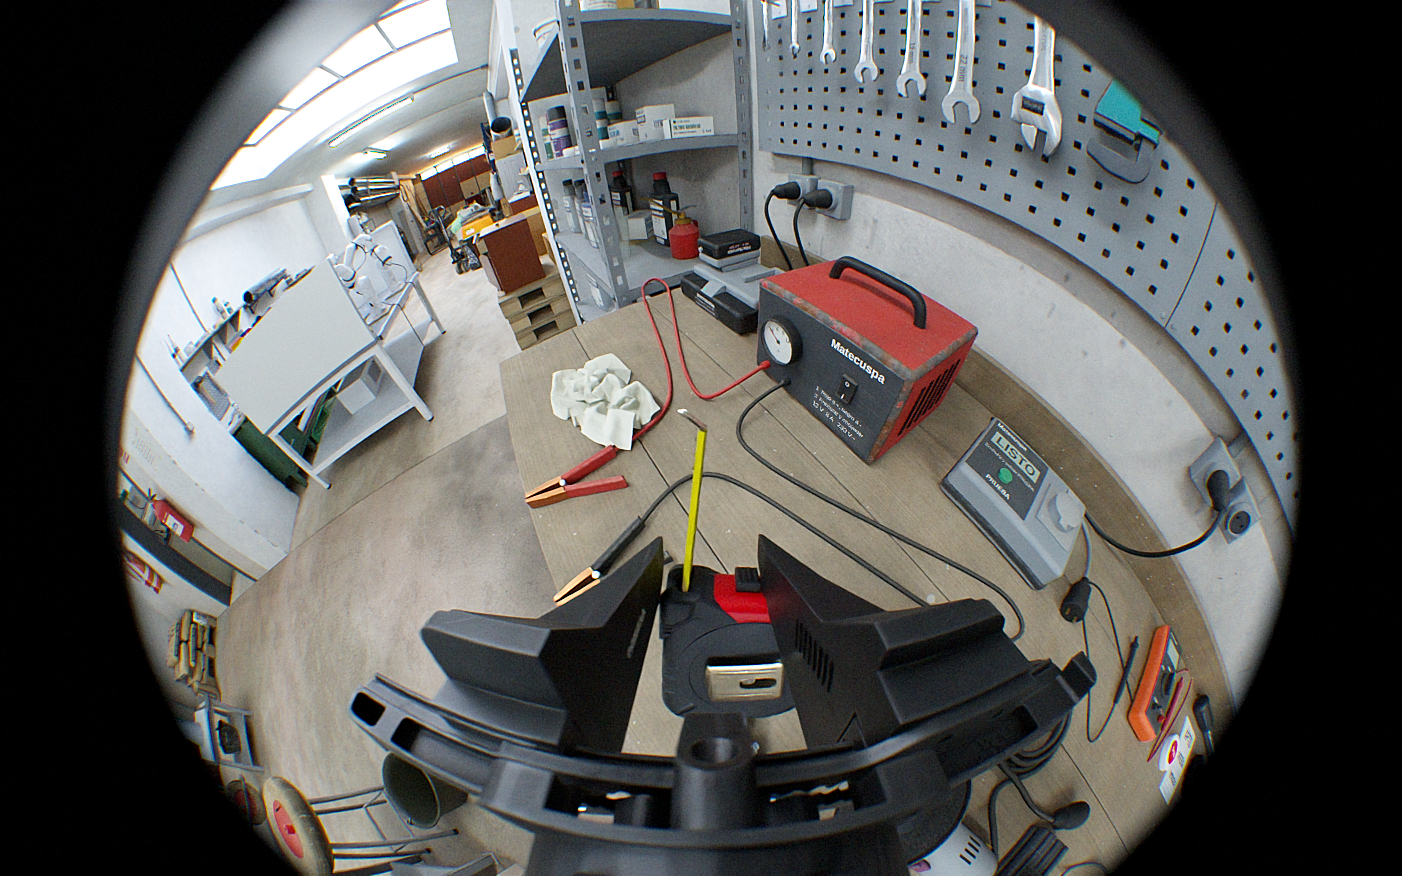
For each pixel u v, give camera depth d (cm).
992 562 29.2
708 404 48.5
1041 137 15.1
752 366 53.3
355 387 158.1
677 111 73.4
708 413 47.4
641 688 25.7
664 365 54.9
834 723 5.1
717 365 54.0
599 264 89.0
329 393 241.7
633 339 60.7
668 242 91.4
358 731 56.9
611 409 43.7
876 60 24.7
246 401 74.7
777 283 39.2
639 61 58.3
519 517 136.8
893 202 44.2
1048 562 22.5
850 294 37.1
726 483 40.0
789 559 9.6
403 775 44.9
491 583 116.4
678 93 67.5
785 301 37.9
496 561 122.9
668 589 10.6
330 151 139.0
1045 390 35.2
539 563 122.7
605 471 42.2
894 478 38.3
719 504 38.3
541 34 47.2
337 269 108.6
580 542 36.0
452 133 439.5
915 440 41.7
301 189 153.8
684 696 10.5
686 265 82.0
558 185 115.9
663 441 44.7
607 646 6.4
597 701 5.6
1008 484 29.0
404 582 113.1
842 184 48.1
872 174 44.0
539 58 39.5
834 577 31.6
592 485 38.7
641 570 9.1
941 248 41.6
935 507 35.0
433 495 145.9
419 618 102.6
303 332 92.2
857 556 32.2
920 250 45.3
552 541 36.2
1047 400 35.4
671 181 99.4
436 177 819.0
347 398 157.2
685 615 10.1
